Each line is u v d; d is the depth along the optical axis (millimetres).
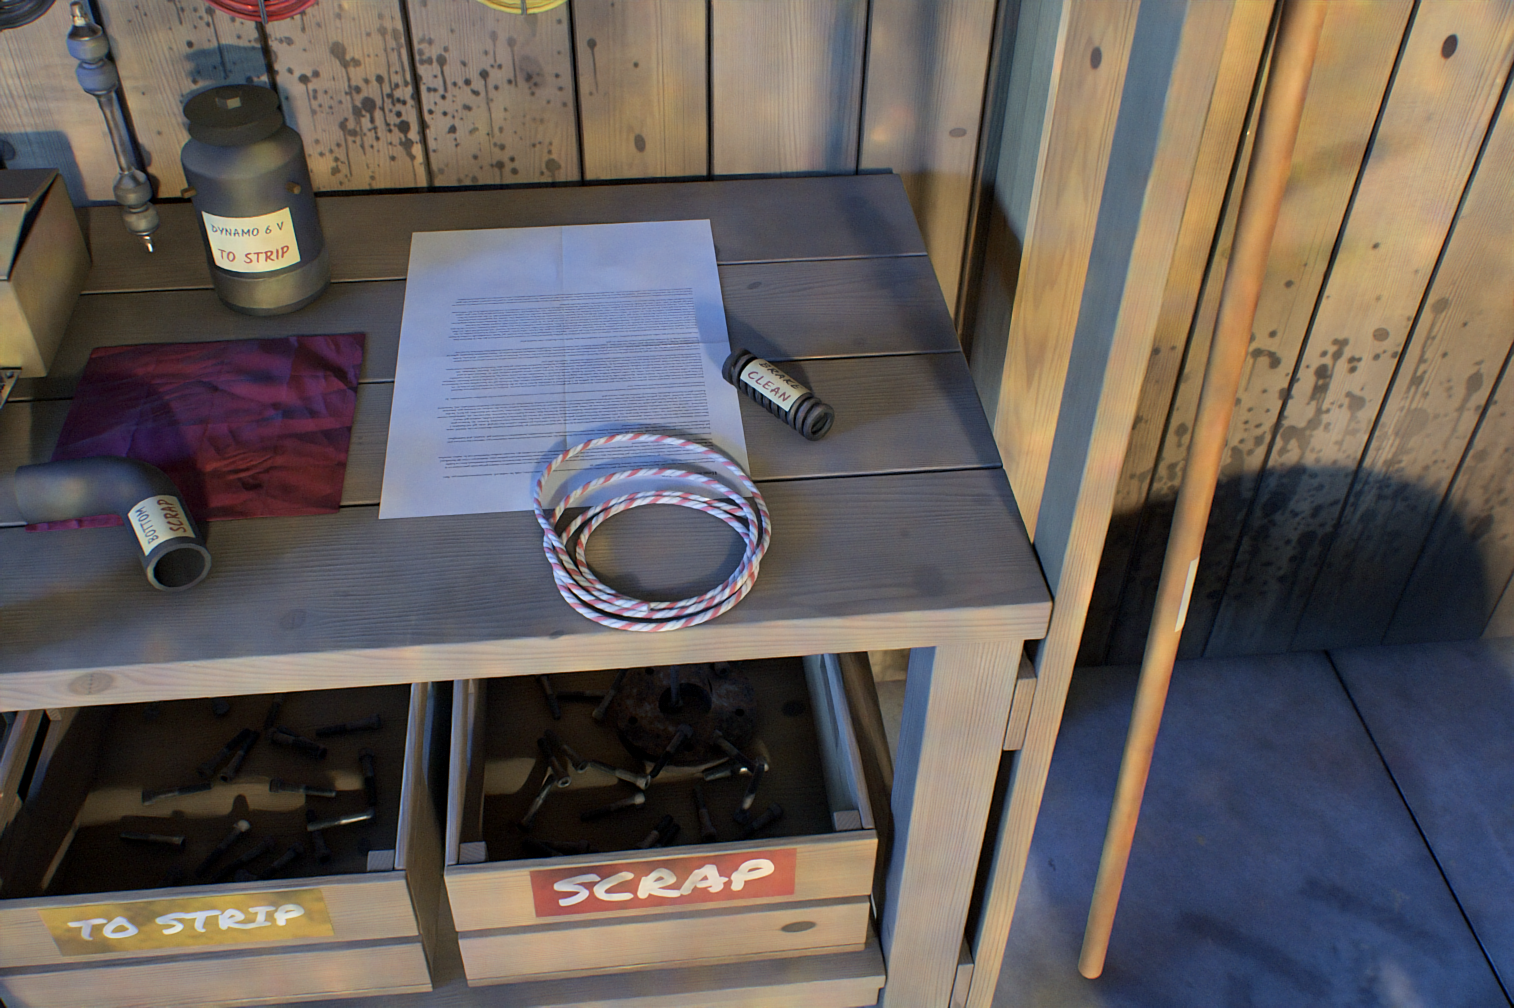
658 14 1448
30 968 1343
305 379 1286
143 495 1105
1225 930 1871
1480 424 1945
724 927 1406
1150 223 886
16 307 1236
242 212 1275
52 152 1476
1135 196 888
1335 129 1616
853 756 1405
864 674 1760
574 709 1671
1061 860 1944
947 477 1206
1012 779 1263
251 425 1239
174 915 1297
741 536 1150
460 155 1527
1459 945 1860
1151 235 891
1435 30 1549
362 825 1550
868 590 1109
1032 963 1832
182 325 1346
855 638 1104
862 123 1553
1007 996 1799
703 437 1238
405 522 1157
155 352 1313
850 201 1524
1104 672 2189
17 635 1063
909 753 1261
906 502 1182
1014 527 1163
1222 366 1000
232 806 1566
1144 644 2174
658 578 1115
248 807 1565
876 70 1511
